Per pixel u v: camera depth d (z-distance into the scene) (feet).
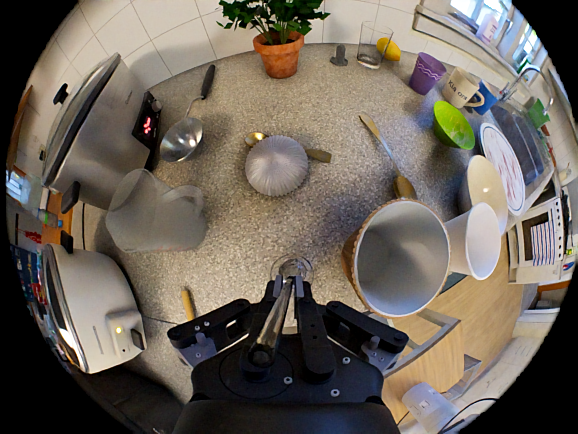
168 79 1.240
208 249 0.770
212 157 0.918
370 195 0.822
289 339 0.234
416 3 0.671
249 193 0.847
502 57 0.705
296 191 0.841
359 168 0.866
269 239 0.779
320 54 1.195
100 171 0.524
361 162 0.876
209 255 0.762
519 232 2.452
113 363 0.237
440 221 0.415
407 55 1.251
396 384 0.723
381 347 0.206
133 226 0.811
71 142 0.308
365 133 0.930
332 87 1.051
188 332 0.206
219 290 0.711
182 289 0.708
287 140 0.780
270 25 1.036
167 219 0.820
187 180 0.883
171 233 0.796
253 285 0.718
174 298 0.690
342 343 0.277
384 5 0.801
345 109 0.987
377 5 0.818
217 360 0.166
